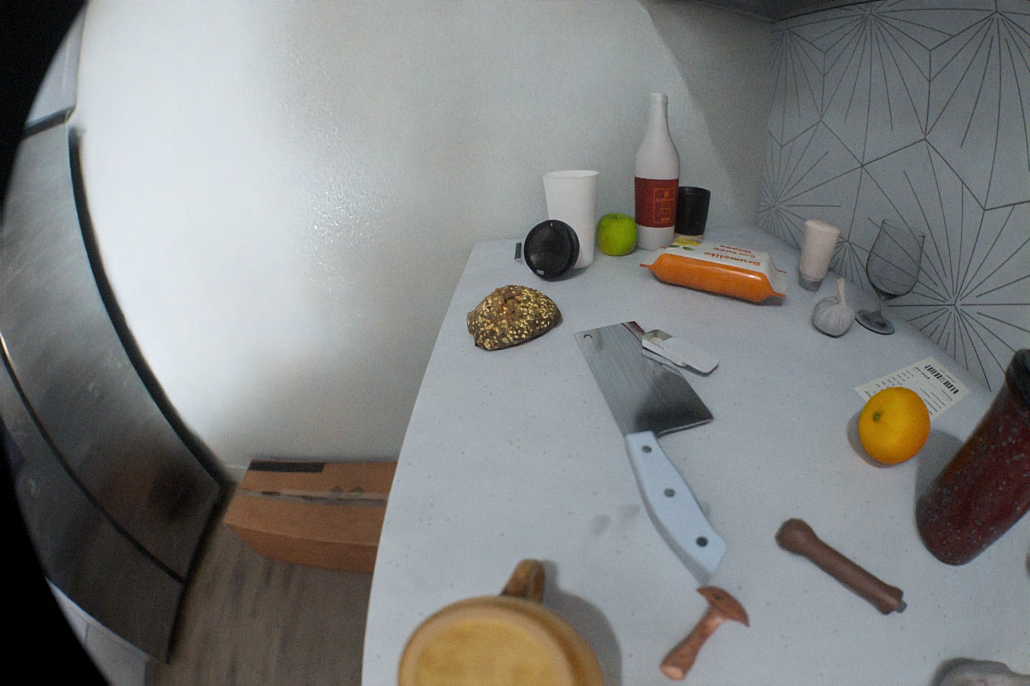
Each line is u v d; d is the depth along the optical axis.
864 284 0.496
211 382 0.743
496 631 0.100
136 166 0.336
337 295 0.715
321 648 0.568
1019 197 0.187
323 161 0.555
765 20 0.535
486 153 0.629
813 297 0.477
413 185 0.631
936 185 0.315
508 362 0.365
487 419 0.295
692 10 0.521
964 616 0.090
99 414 0.313
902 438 0.189
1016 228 0.202
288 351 0.759
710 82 0.611
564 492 0.234
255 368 0.760
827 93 0.471
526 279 0.543
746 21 0.537
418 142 0.588
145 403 0.556
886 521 0.178
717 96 0.629
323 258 0.662
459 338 0.405
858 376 0.319
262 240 0.596
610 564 0.187
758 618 0.145
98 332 0.348
